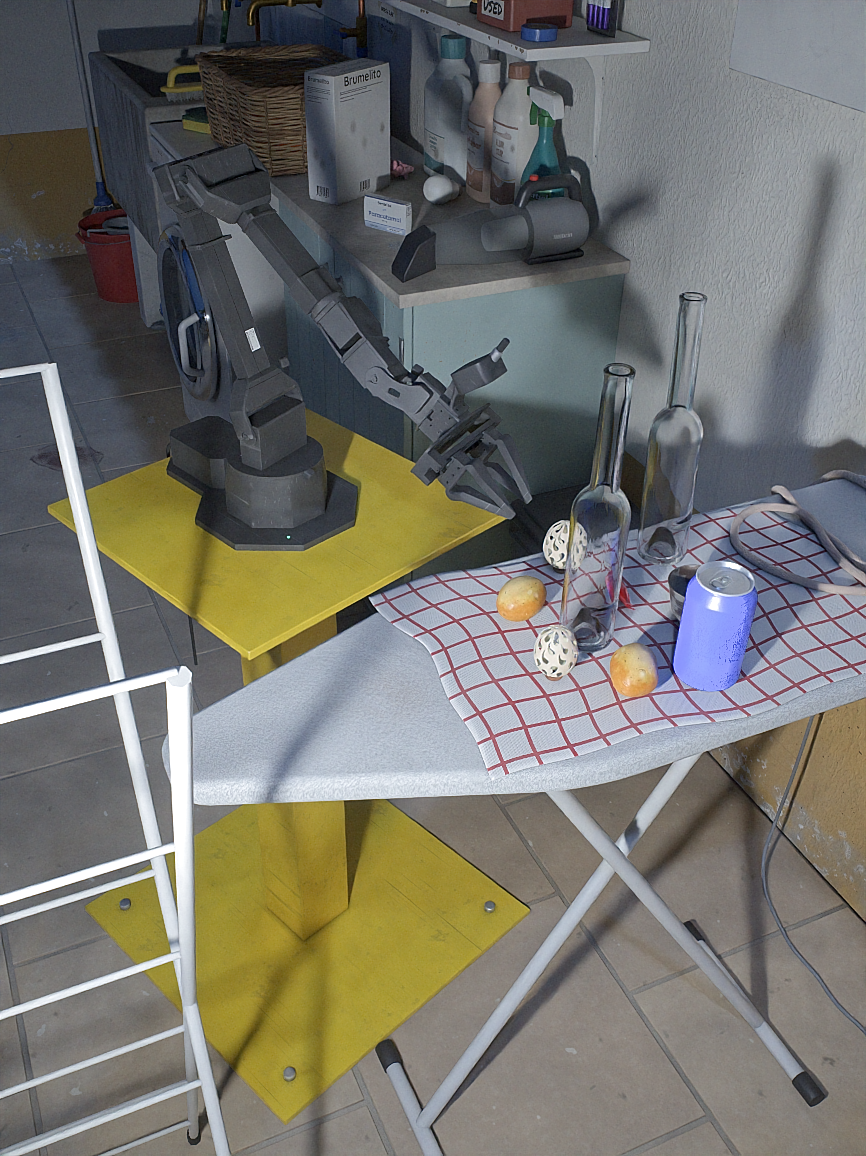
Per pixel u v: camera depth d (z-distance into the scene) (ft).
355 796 3.414
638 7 6.512
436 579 4.218
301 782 3.380
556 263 7.073
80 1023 5.899
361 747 3.492
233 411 4.590
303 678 3.754
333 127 7.656
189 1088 3.670
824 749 6.485
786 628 4.009
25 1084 3.667
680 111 6.378
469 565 7.994
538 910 6.529
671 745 3.535
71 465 3.137
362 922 6.393
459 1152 5.376
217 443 5.069
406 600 4.108
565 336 7.300
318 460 4.770
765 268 6.028
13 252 14.874
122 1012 5.955
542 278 6.940
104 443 10.974
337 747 3.490
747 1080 5.696
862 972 6.222
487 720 3.593
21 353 12.622
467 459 4.114
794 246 5.792
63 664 8.261
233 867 6.700
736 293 6.290
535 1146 5.405
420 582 4.200
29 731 7.682
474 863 6.807
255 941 6.279
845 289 5.537
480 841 6.948
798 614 4.077
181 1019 5.926
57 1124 5.458
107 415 11.449
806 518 4.524
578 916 4.972
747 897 6.628
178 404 11.670
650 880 6.719
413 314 6.768
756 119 5.837
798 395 6.016
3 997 6.020
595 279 7.164
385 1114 5.523
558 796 4.128
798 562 4.348
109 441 11.008
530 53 6.209
